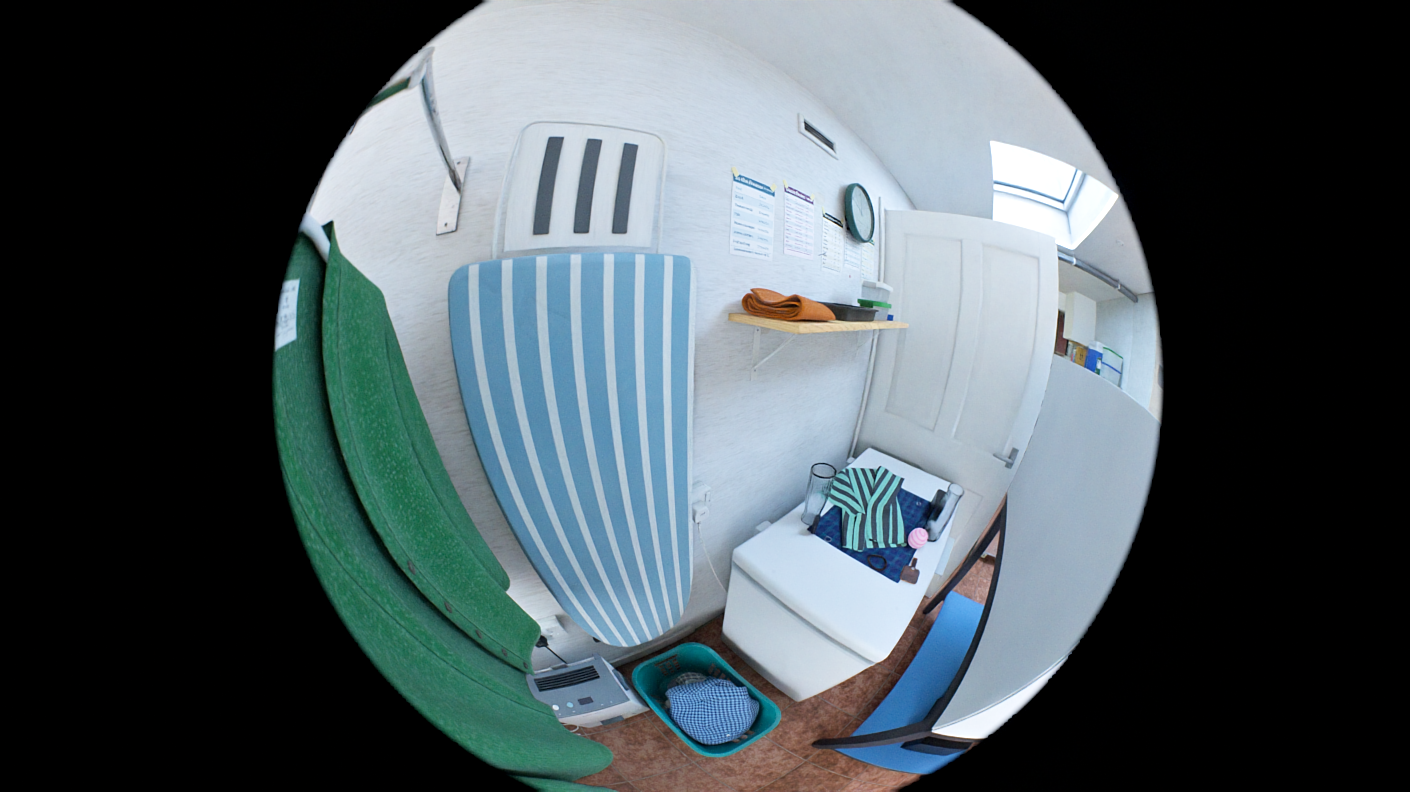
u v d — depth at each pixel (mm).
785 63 443
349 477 60
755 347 735
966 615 625
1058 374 415
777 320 549
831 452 1276
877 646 362
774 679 681
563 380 376
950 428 997
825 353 979
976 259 757
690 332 494
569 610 472
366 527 62
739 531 962
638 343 438
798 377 905
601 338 397
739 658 884
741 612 758
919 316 1067
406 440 163
